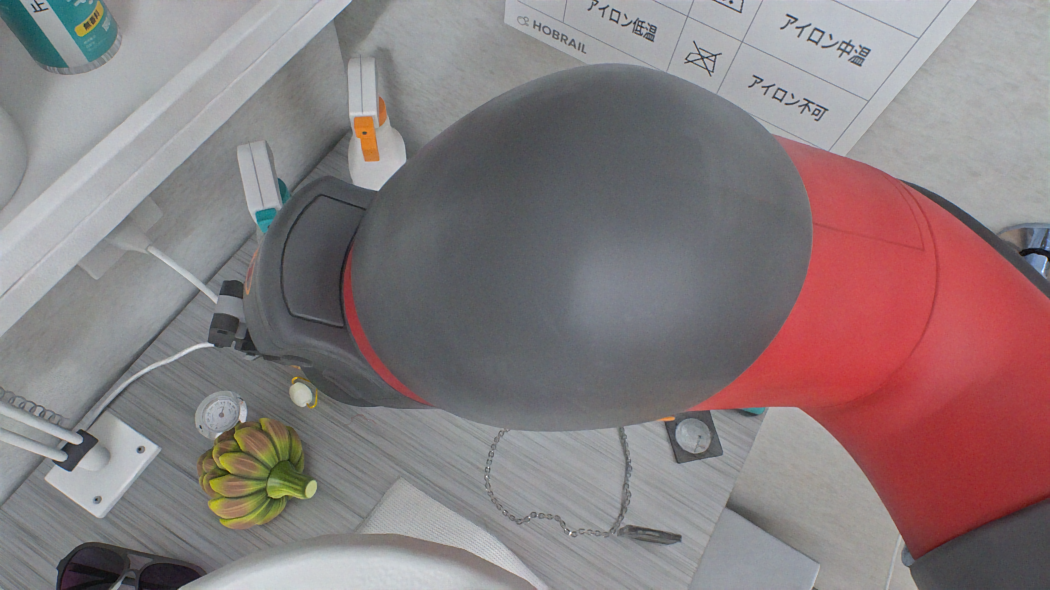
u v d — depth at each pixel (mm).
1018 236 474
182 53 390
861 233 174
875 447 219
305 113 758
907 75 428
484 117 154
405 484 650
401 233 165
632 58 536
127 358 703
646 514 669
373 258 180
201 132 381
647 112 135
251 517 587
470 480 671
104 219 351
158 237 650
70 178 327
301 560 169
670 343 137
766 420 921
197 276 737
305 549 172
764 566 1139
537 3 543
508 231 136
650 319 133
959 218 216
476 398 167
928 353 197
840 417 224
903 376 201
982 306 194
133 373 693
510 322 140
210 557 626
